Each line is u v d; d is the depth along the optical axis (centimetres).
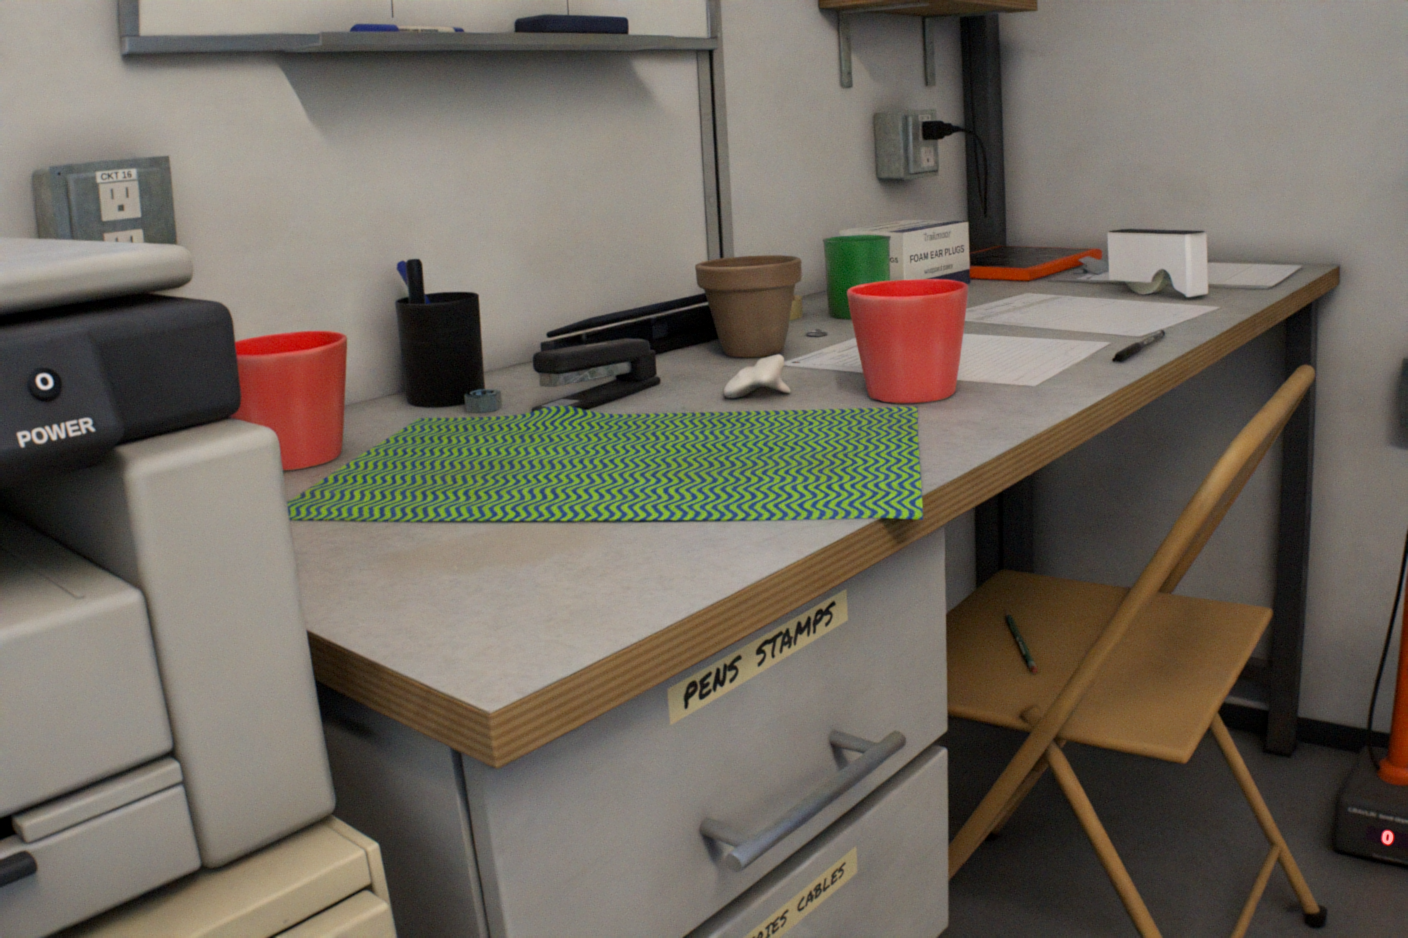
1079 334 133.2
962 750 197.4
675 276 152.2
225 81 103.5
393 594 66.1
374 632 60.8
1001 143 208.3
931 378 104.8
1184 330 132.0
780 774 73.4
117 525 49.5
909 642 84.9
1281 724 185.2
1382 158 171.0
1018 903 154.5
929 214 199.9
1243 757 186.5
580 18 127.4
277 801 53.4
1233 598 194.2
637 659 59.3
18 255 55.5
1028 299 158.7
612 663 57.9
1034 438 93.4
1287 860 143.3
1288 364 178.2
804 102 171.7
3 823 50.9
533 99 132.6
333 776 63.6
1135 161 195.1
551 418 104.8
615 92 142.5
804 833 75.8
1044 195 205.9
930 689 87.6
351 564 71.0
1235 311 142.0
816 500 79.9
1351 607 182.0
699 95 153.9
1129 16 192.0
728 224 159.3
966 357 123.7
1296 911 145.6
